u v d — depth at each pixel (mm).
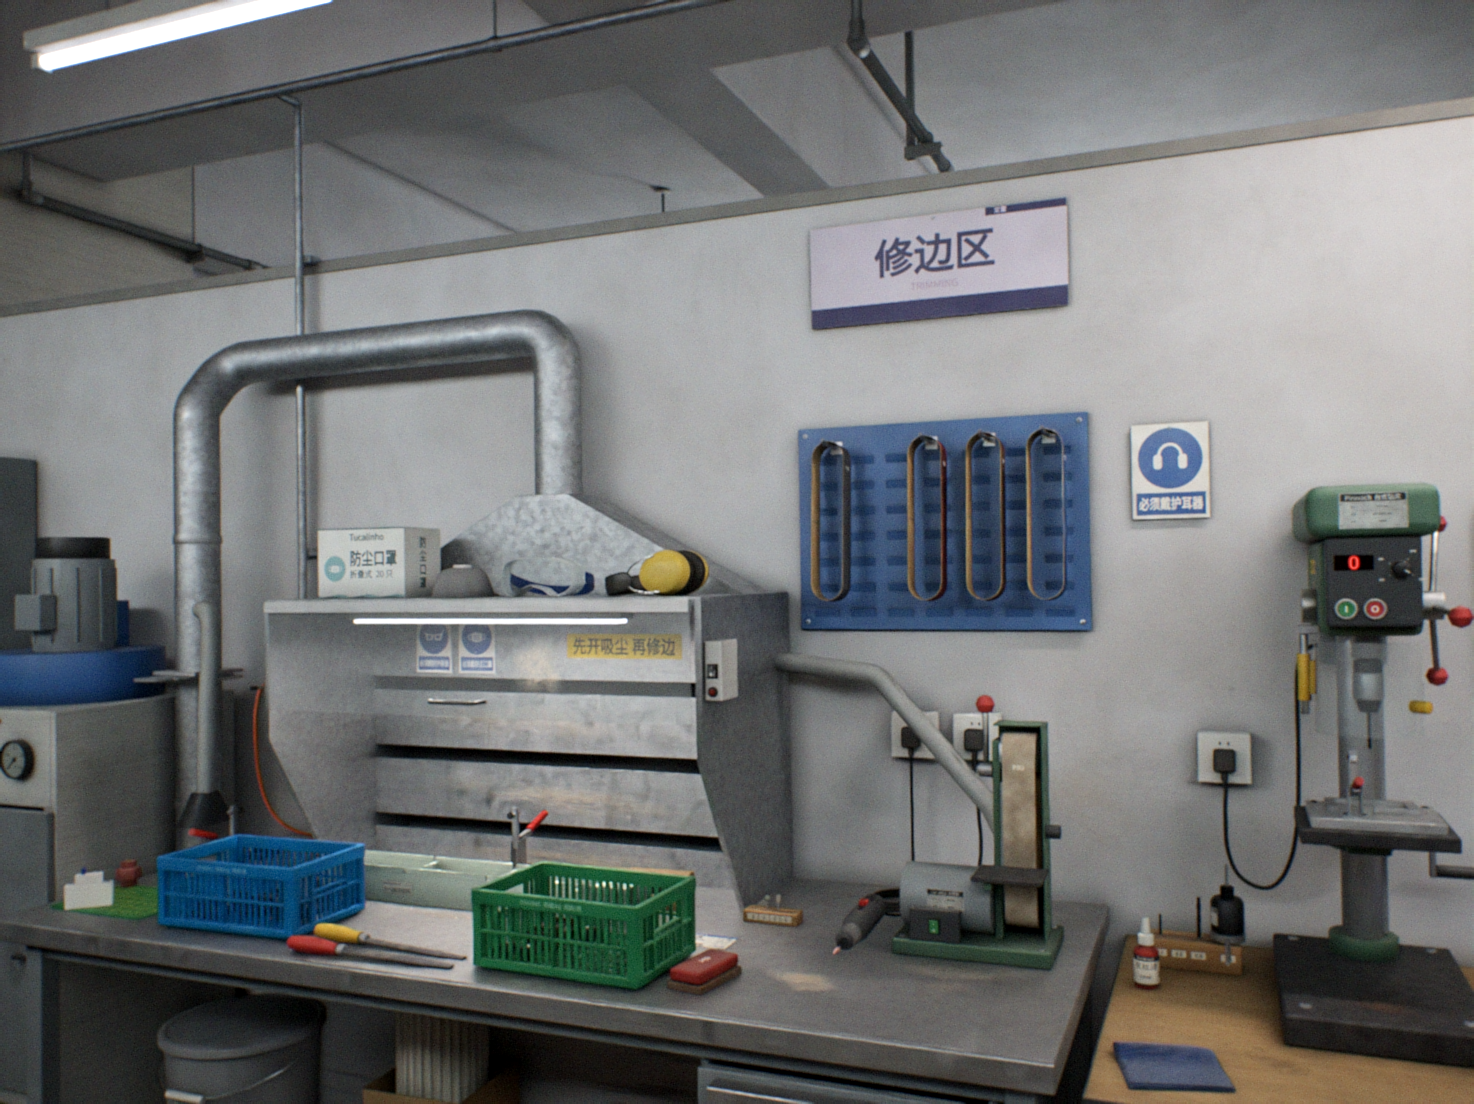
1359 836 1678
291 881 2023
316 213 4886
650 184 5533
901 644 2332
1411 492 1650
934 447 2293
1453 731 1979
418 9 2982
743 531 2459
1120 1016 1768
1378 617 1661
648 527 2469
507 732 2516
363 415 2825
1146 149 2164
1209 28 4018
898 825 2331
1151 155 2161
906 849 2325
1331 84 4501
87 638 2722
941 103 4627
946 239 2296
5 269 3576
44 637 2699
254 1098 2323
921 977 1804
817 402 2401
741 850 2153
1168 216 2153
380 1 3026
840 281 2375
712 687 2005
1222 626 2113
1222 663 2113
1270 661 2084
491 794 2530
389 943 1977
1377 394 2025
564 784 2464
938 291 2301
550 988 1780
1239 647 2103
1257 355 2096
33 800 2487
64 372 3200
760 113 3429
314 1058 2440
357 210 5119
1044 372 2233
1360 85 4515
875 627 2336
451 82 3151
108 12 2411
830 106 4054
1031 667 2238
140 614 3089
